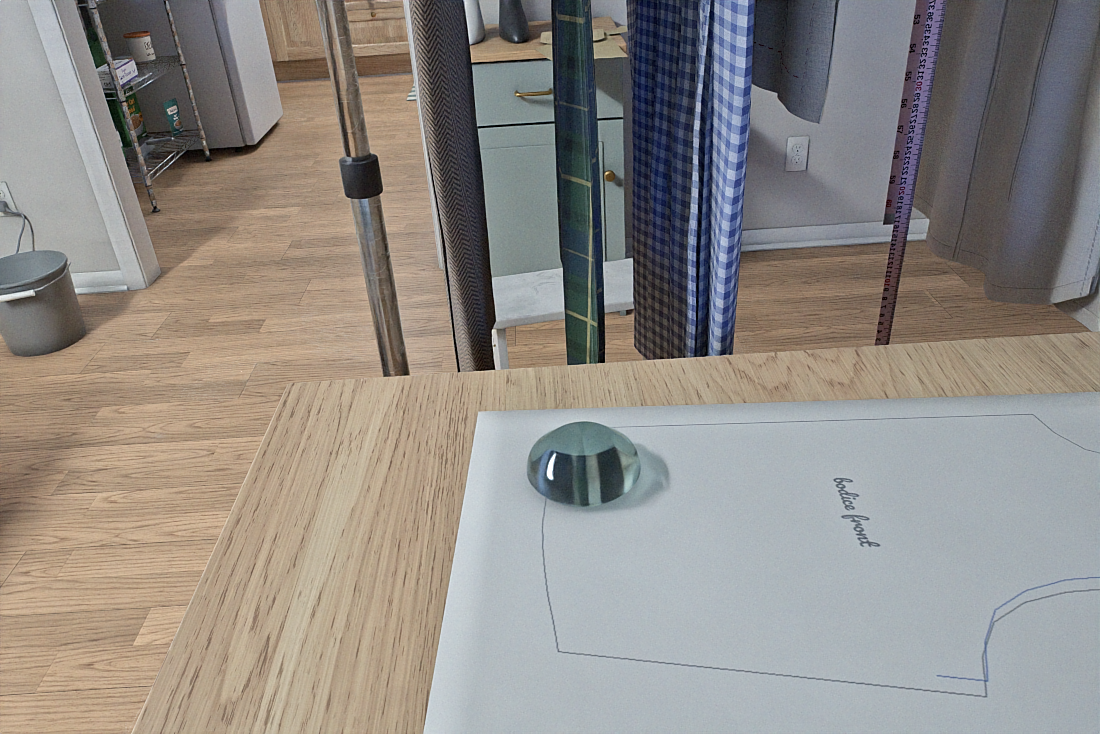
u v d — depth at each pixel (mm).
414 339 2577
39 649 1609
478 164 931
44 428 2268
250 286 2978
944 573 435
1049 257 750
